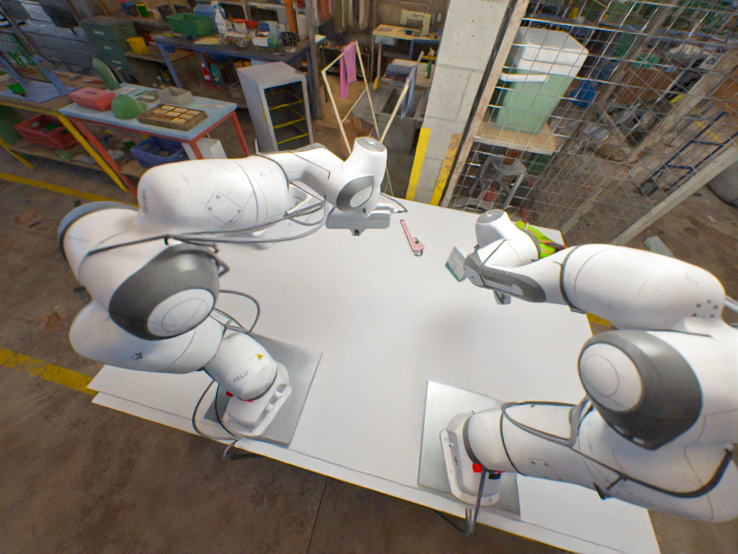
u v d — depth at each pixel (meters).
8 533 1.127
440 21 4.007
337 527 1.202
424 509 1.258
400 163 2.273
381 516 1.234
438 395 0.858
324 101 4.070
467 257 0.641
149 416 0.790
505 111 1.227
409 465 0.755
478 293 1.137
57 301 1.786
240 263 1.154
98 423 1.384
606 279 0.337
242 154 3.025
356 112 2.005
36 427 1.357
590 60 5.426
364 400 0.851
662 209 1.292
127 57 3.214
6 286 1.830
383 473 0.740
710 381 0.230
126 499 1.215
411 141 2.088
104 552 1.112
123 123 1.800
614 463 0.304
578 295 0.380
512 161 2.280
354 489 1.287
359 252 1.237
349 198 0.540
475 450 0.494
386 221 0.763
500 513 0.704
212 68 3.362
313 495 1.264
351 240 1.281
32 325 1.676
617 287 0.323
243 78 2.345
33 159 2.723
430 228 1.369
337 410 0.829
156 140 2.399
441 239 1.324
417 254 1.230
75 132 2.037
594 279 0.352
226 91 3.406
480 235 0.677
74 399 1.444
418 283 1.149
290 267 1.158
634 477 0.286
